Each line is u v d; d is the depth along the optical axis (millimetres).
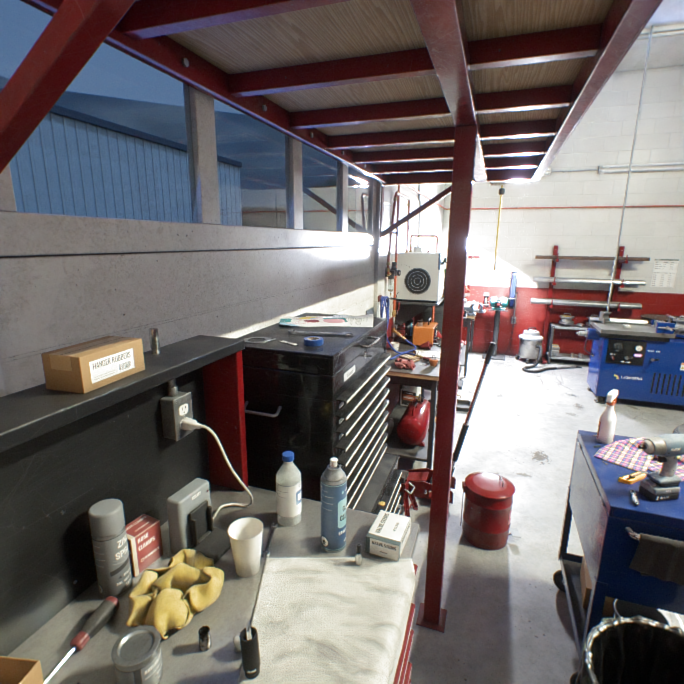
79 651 804
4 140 638
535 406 5055
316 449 1337
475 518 2684
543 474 3577
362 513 1217
